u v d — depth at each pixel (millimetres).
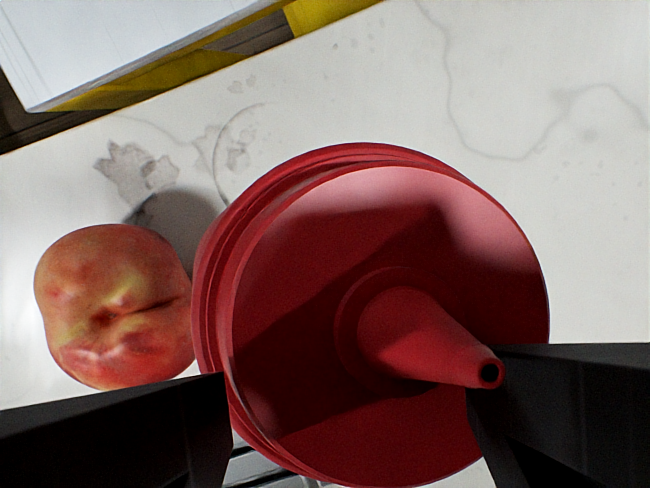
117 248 425
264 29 1323
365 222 105
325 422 106
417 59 441
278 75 452
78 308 423
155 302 433
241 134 464
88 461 65
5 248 501
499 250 109
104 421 68
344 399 107
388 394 104
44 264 427
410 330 88
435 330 84
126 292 423
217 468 98
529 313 111
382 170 105
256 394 104
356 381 107
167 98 463
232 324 102
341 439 107
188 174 474
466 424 111
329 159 116
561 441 71
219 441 100
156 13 419
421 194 106
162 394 82
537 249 463
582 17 427
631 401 56
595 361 63
